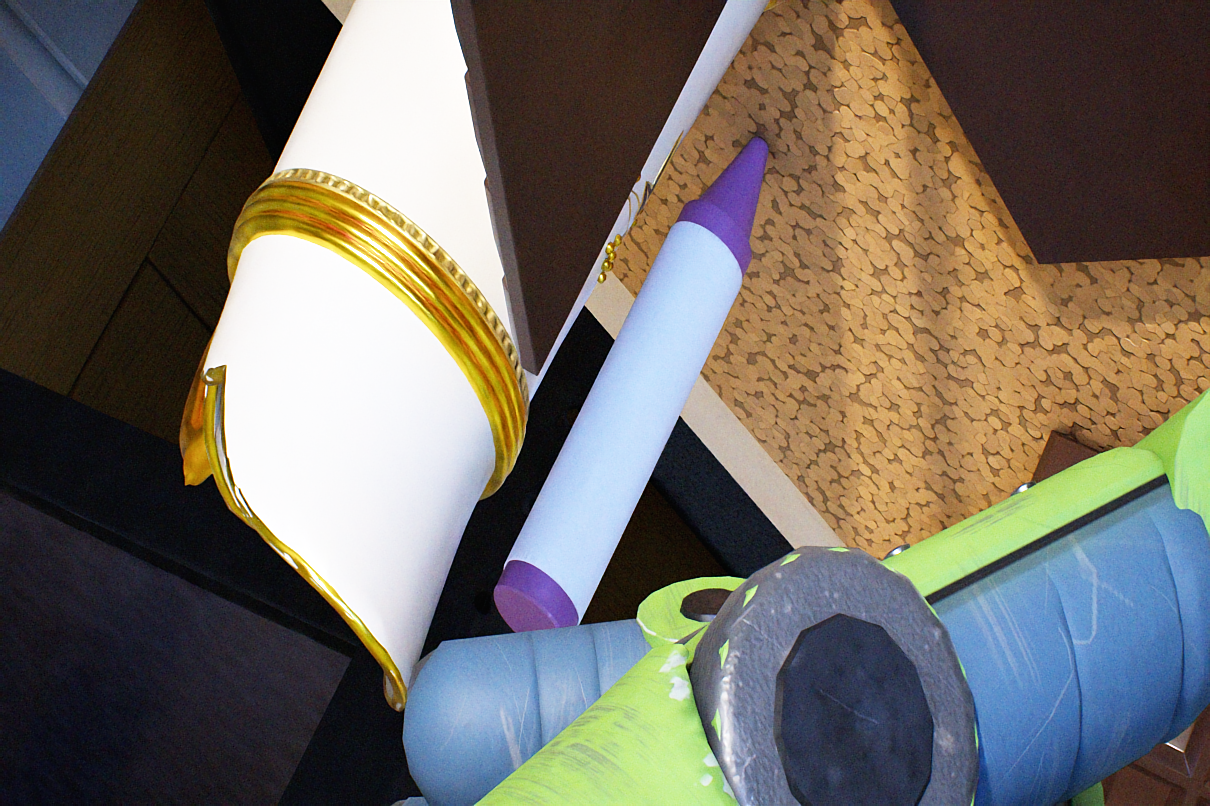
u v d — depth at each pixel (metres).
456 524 0.459
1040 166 0.521
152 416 2.443
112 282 2.436
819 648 0.194
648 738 0.190
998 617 0.203
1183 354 0.544
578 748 0.191
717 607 0.263
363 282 0.452
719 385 0.650
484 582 1.391
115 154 2.451
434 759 0.258
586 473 0.538
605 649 0.261
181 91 2.492
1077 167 0.515
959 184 0.549
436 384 0.453
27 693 1.778
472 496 0.465
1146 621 0.208
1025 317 0.566
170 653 1.579
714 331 0.558
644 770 0.187
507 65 0.371
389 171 0.460
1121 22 0.482
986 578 0.205
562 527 0.534
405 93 0.466
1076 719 0.205
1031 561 0.207
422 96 0.466
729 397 0.651
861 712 0.194
